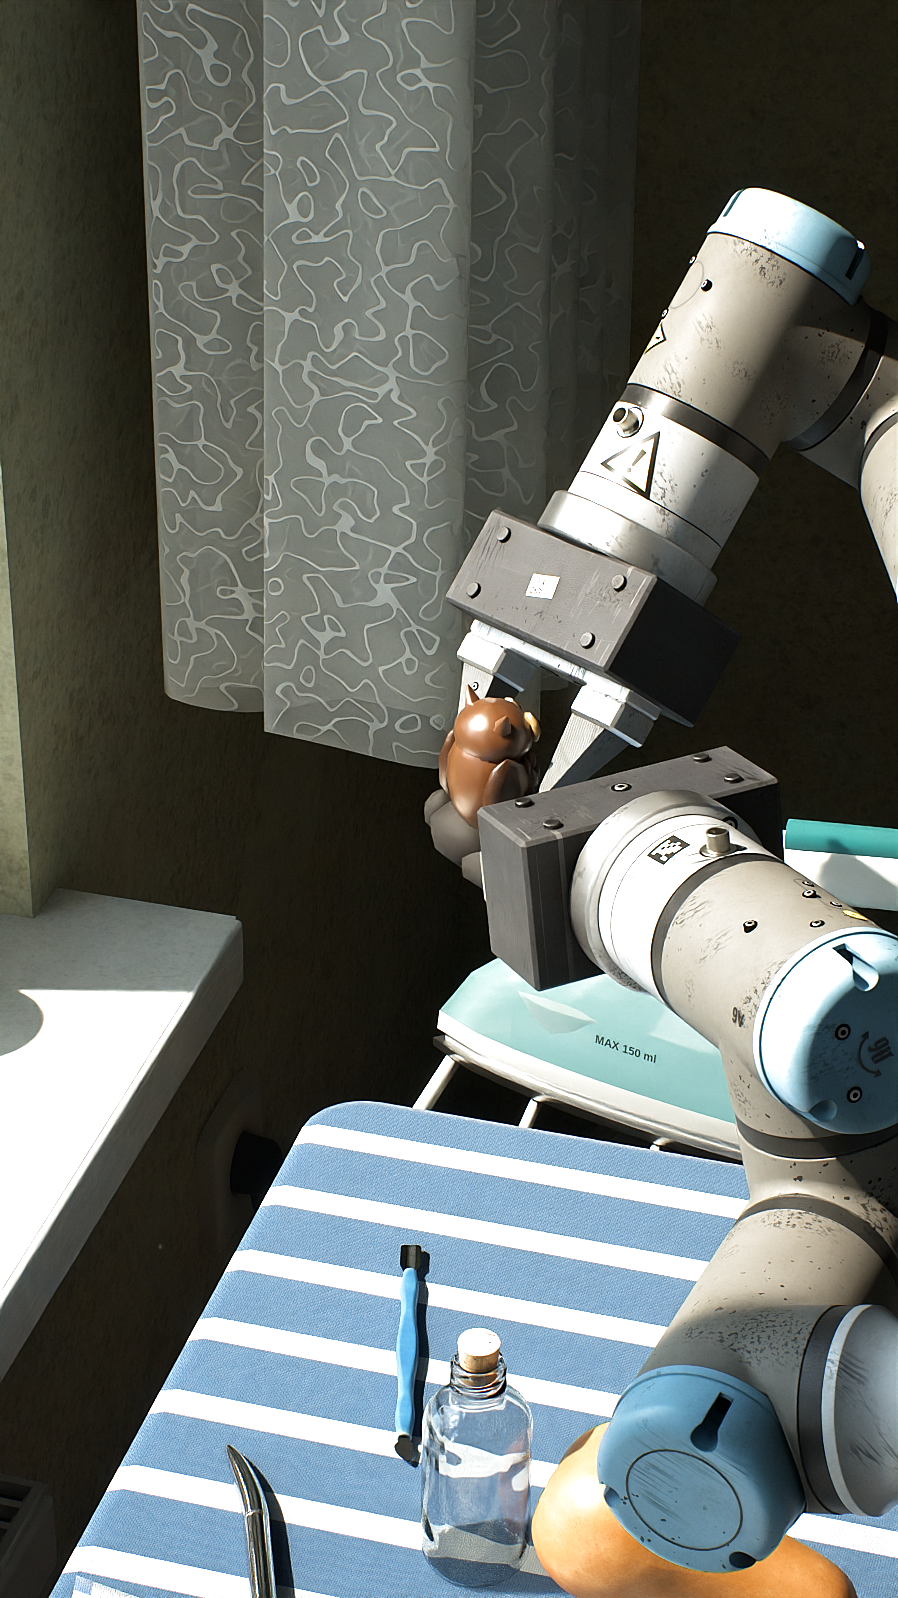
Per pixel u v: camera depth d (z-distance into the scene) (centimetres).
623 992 144.2
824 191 216.0
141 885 177.9
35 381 152.4
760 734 237.6
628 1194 139.2
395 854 230.9
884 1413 96.4
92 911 163.2
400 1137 142.5
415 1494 123.4
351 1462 124.9
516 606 125.9
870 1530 121.9
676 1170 140.6
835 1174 105.3
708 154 216.9
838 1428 96.5
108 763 169.9
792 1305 100.5
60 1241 143.1
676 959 107.7
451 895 249.4
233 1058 199.6
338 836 215.5
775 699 235.9
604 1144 142.3
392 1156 141.3
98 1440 184.9
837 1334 97.8
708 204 218.6
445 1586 119.3
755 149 215.8
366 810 221.5
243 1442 125.8
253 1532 120.1
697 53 213.7
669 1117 144.5
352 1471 124.4
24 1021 155.0
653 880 110.2
